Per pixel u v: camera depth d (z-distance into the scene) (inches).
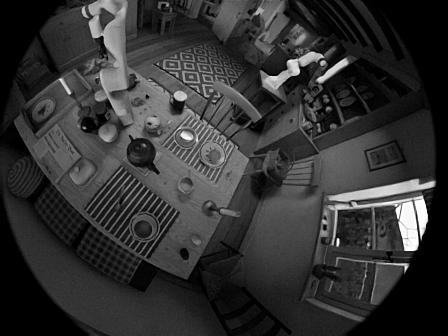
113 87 13.83
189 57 82.43
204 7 129.75
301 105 58.53
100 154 19.35
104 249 20.82
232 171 30.85
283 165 57.60
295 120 54.73
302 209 41.98
